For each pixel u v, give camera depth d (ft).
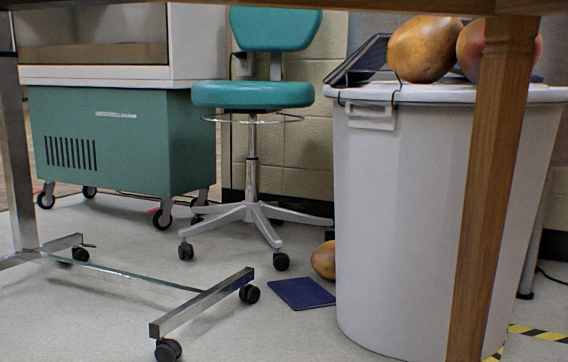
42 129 7.347
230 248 6.128
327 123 6.680
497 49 2.374
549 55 4.115
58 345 3.936
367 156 3.445
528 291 4.810
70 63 6.748
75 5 4.097
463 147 3.141
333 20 6.310
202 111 6.870
